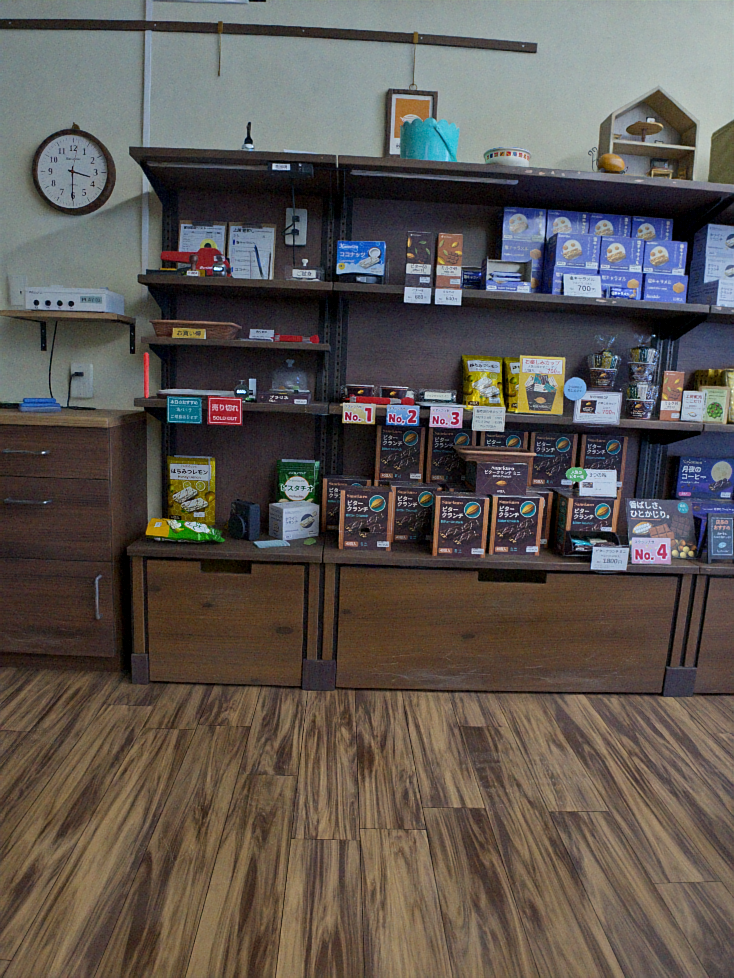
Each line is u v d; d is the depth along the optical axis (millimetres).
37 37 2152
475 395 2267
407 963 1126
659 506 2226
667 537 2196
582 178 1907
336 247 2277
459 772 1718
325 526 2330
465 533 2073
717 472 2405
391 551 2116
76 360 2342
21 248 2270
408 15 2182
